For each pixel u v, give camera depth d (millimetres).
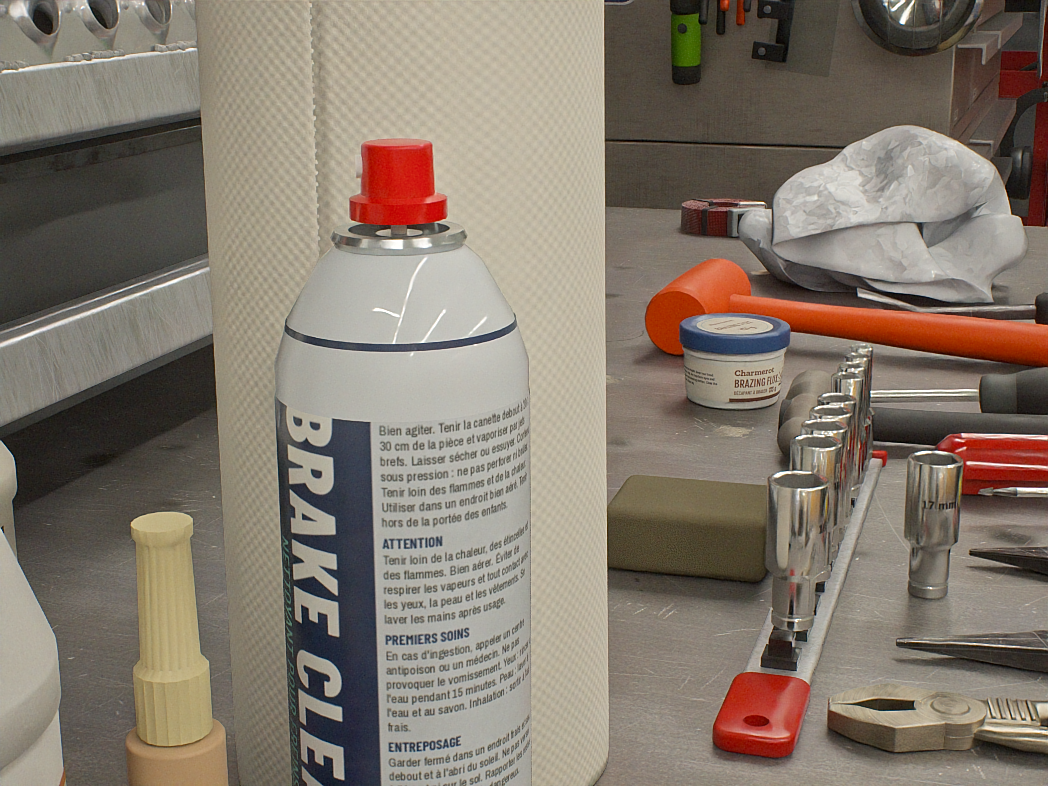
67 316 856
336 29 466
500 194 485
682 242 1615
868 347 892
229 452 531
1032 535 814
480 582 419
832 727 610
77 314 856
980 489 868
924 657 676
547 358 510
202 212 1548
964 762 589
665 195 2195
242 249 501
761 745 591
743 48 2114
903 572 767
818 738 607
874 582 755
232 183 498
